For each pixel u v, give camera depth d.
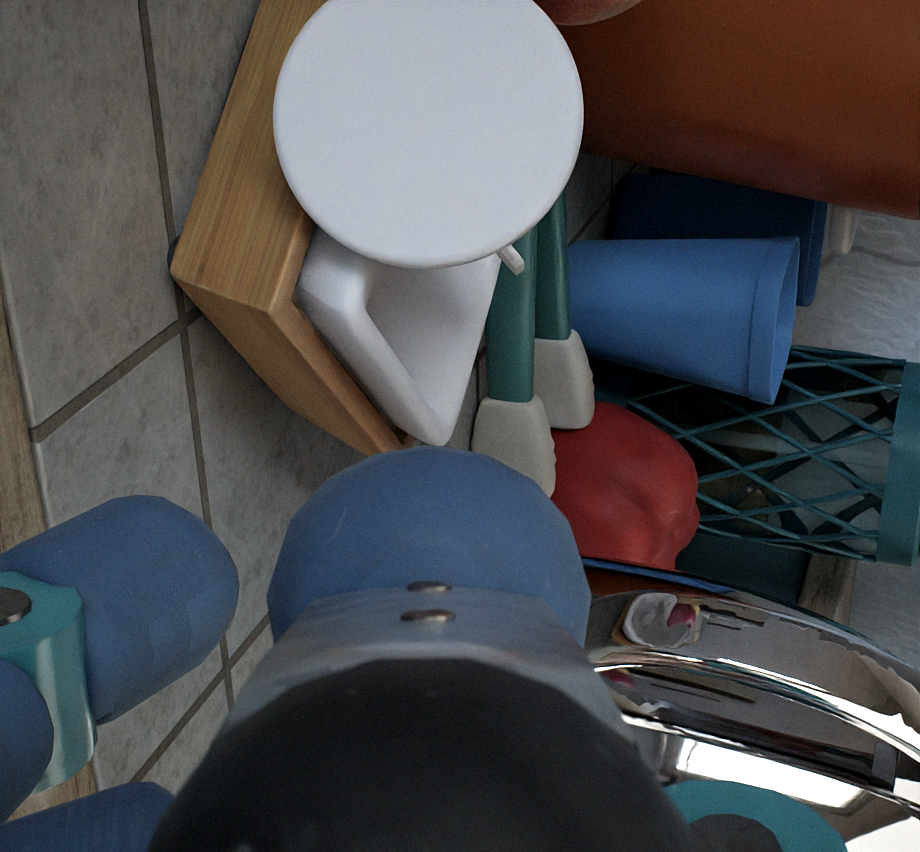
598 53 0.558
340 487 0.075
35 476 0.285
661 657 0.354
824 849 0.087
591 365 0.684
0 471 0.273
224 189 0.318
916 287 0.786
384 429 0.362
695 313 0.600
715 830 0.088
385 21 0.294
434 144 0.292
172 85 0.313
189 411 0.340
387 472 0.075
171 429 0.334
